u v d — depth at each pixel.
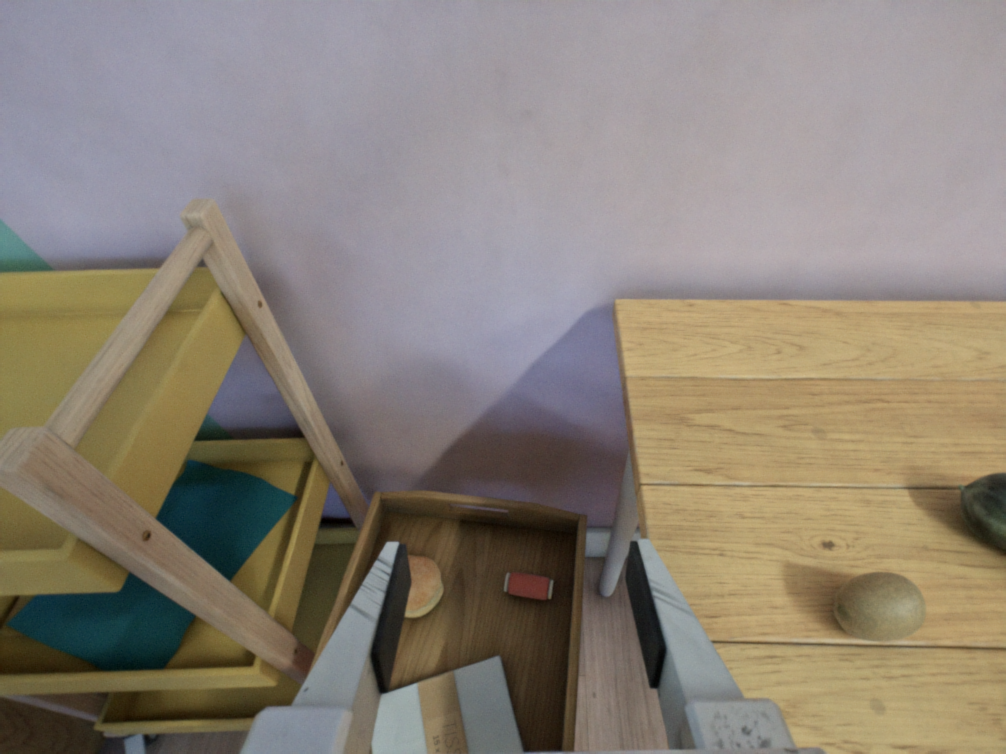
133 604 0.660
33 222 0.558
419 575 0.612
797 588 0.367
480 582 0.654
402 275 0.599
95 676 0.585
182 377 0.470
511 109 0.459
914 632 0.323
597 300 0.619
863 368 0.507
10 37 0.427
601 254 0.570
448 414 0.794
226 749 0.919
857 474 0.428
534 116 0.463
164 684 0.609
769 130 0.467
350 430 0.831
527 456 0.875
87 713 0.803
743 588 0.367
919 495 0.415
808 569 0.376
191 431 0.480
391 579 0.130
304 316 0.650
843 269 0.577
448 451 0.870
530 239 0.558
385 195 0.524
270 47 0.428
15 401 0.509
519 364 0.706
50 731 0.825
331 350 0.695
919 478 0.425
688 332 0.545
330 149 0.490
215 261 0.505
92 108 0.467
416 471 0.920
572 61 0.430
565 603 0.635
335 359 0.708
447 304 0.629
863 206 0.520
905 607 0.313
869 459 0.438
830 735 0.309
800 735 0.309
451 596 0.643
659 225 0.542
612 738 0.923
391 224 0.549
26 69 0.445
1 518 0.425
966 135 0.466
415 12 0.407
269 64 0.437
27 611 0.657
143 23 0.417
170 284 0.426
